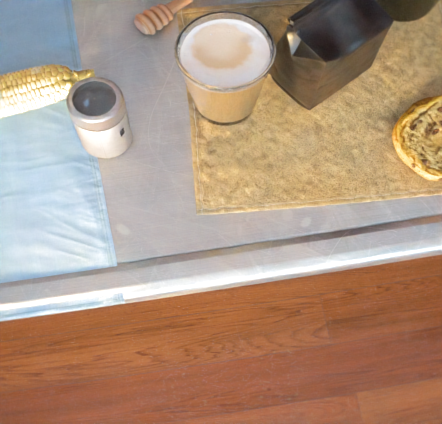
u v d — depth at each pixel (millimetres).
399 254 932
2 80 928
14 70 976
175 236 934
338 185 942
